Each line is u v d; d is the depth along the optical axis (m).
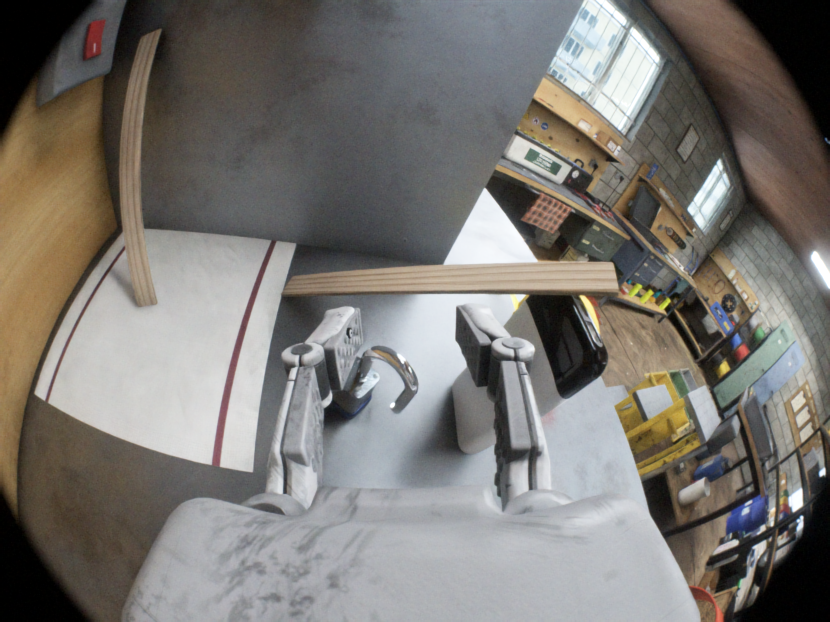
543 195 1.427
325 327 0.090
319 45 0.150
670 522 1.051
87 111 0.081
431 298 0.319
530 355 0.069
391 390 0.228
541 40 0.156
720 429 0.605
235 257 0.256
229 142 0.196
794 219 0.890
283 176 0.238
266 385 0.191
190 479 0.125
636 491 0.227
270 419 0.176
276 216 0.270
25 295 0.066
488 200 0.620
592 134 1.724
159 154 0.176
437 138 0.235
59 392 0.091
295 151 0.222
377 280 0.201
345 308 0.105
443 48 0.167
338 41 0.151
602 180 2.106
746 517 0.809
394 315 0.283
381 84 0.188
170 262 0.219
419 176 0.264
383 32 0.151
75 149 0.090
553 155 1.519
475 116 0.220
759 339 1.957
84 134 0.094
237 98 0.167
